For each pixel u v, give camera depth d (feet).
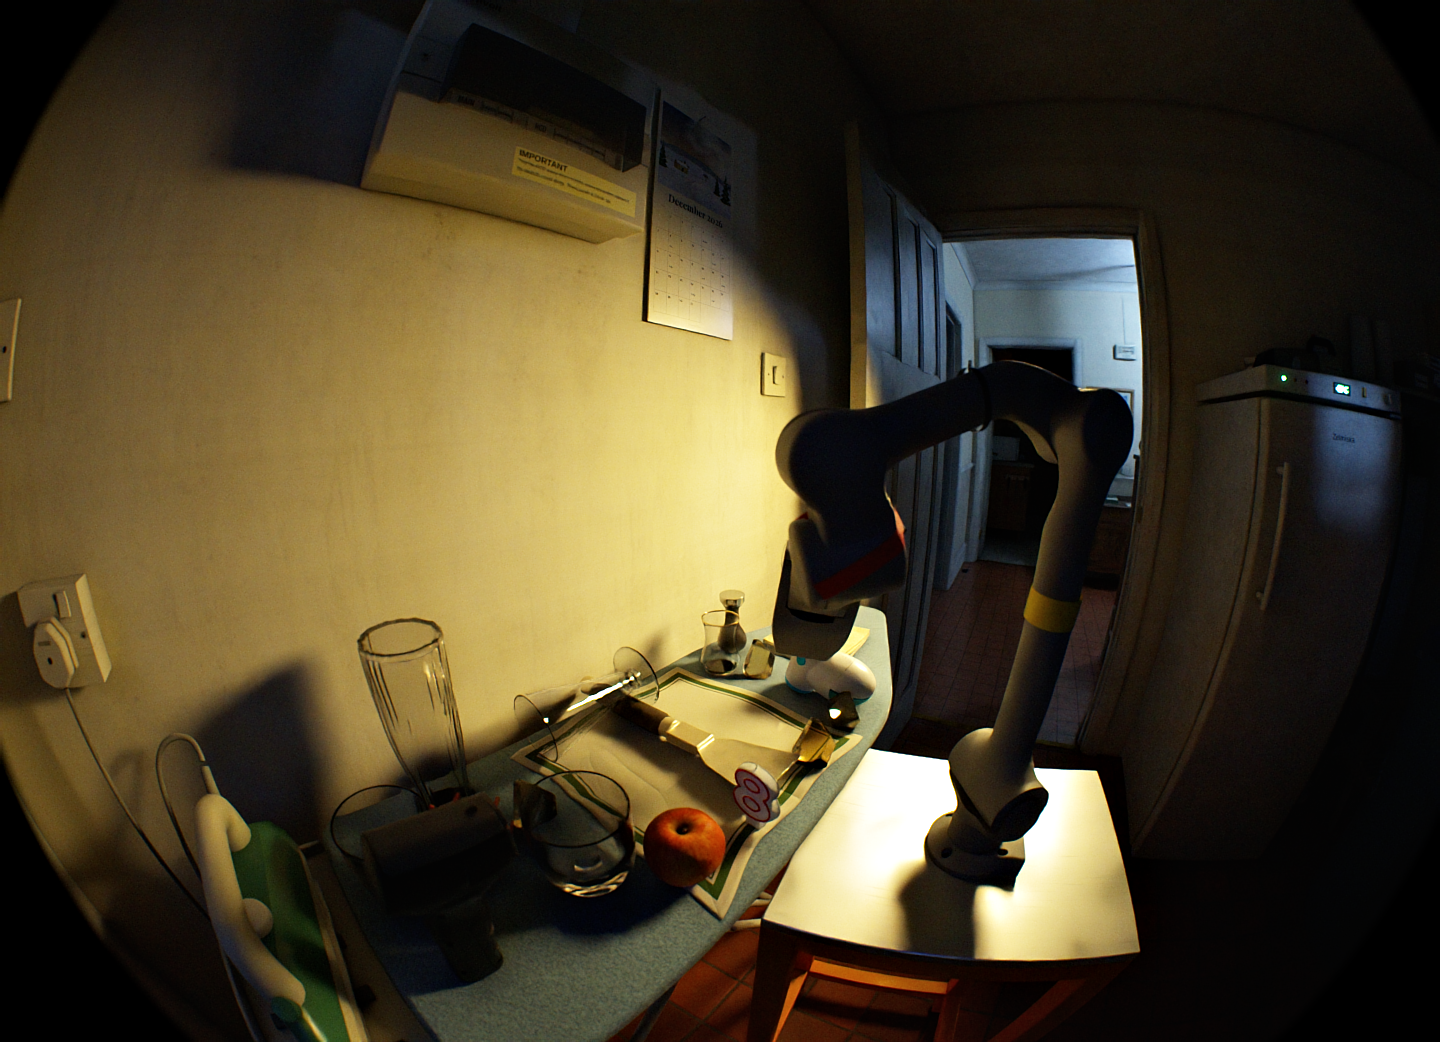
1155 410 3.894
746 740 1.691
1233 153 2.543
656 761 1.542
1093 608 9.059
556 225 1.601
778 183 3.027
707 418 2.612
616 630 2.164
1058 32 2.684
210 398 0.748
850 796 1.590
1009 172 4.486
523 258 1.580
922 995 1.740
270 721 0.871
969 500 13.335
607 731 1.702
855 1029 1.708
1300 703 1.637
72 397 0.319
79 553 0.354
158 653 0.572
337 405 1.099
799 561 0.991
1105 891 0.827
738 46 2.463
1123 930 0.639
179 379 0.652
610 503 2.086
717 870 1.044
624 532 2.170
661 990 0.651
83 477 0.378
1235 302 3.079
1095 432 0.928
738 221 2.678
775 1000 1.076
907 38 3.520
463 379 1.458
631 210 1.632
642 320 2.137
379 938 0.562
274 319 0.885
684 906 0.912
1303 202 2.018
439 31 0.828
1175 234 3.402
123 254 0.386
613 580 2.131
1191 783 2.261
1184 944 1.260
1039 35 2.849
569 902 0.878
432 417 1.378
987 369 0.993
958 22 3.062
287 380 0.952
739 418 2.869
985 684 6.615
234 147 0.597
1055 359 20.112
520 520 1.706
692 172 2.263
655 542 2.350
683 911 0.894
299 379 0.985
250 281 0.792
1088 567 10.272
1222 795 2.018
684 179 2.220
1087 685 6.031
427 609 1.393
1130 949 0.554
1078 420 0.945
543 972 0.636
